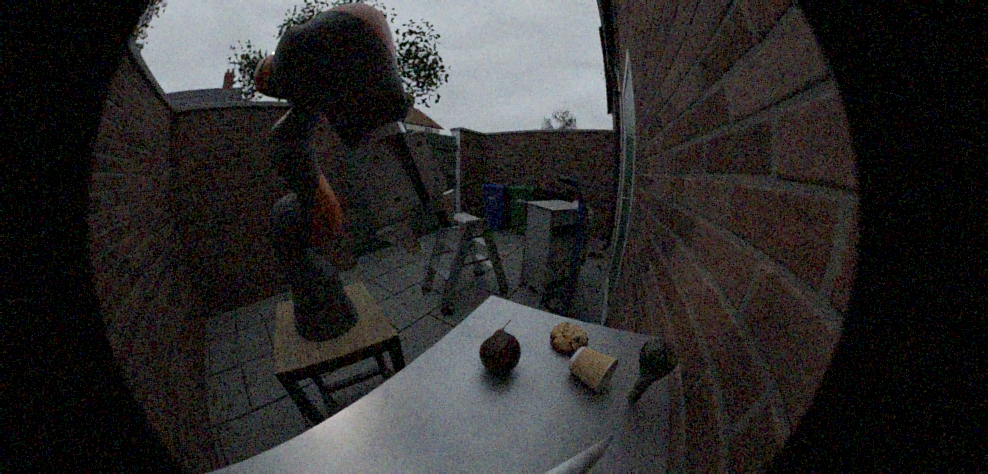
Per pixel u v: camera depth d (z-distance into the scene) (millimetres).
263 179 1496
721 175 198
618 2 906
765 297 75
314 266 545
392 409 227
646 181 816
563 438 178
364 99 192
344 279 2172
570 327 372
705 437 62
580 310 1705
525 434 194
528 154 4137
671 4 216
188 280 784
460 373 307
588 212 1914
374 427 191
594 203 3590
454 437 193
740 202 145
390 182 224
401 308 1774
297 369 386
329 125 1996
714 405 82
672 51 313
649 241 652
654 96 593
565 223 1737
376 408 223
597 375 236
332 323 545
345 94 186
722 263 175
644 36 542
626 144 1811
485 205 4160
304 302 508
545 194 3433
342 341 532
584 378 252
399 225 228
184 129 696
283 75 153
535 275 1944
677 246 370
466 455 167
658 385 214
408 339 1405
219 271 1131
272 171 1563
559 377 286
